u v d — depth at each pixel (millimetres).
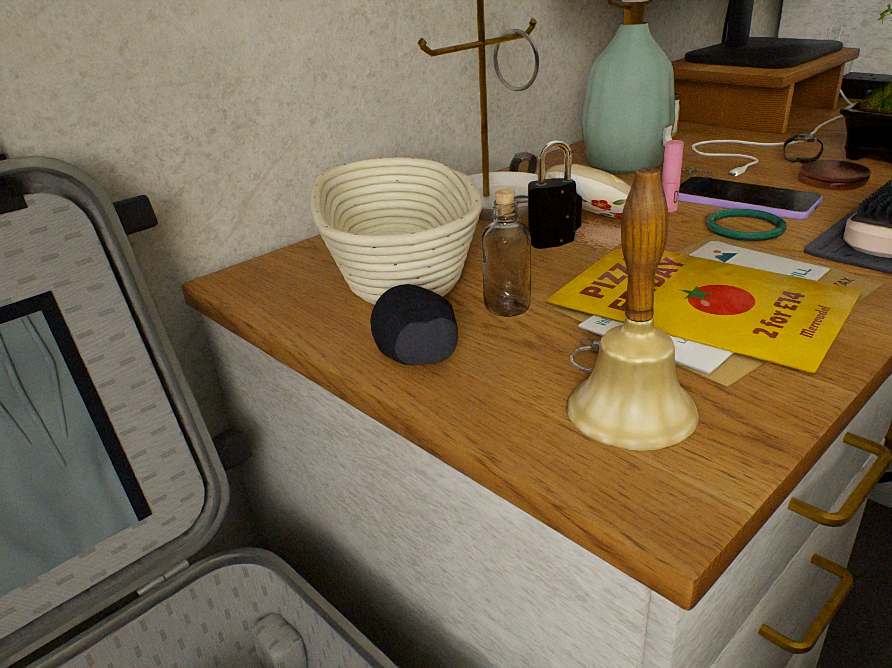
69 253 571
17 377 545
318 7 725
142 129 641
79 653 549
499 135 975
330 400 574
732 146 987
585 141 922
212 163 698
